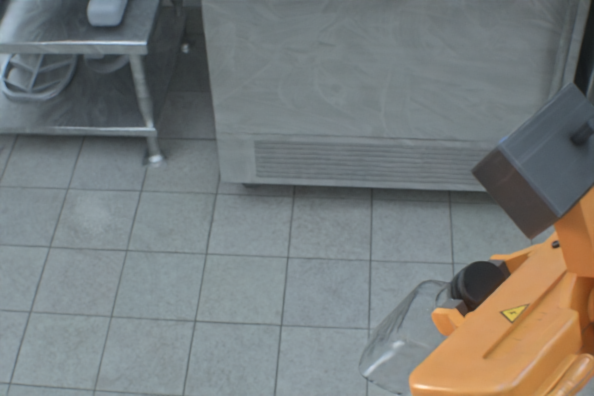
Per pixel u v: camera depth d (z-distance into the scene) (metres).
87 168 2.486
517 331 0.484
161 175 2.461
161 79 2.531
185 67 2.759
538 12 1.847
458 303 0.559
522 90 2.002
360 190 2.407
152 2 2.275
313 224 2.334
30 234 2.334
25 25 2.232
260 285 2.210
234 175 2.276
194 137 2.555
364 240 2.295
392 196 2.391
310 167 2.236
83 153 2.526
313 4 1.877
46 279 2.235
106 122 2.421
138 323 2.143
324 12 1.890
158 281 2.225
